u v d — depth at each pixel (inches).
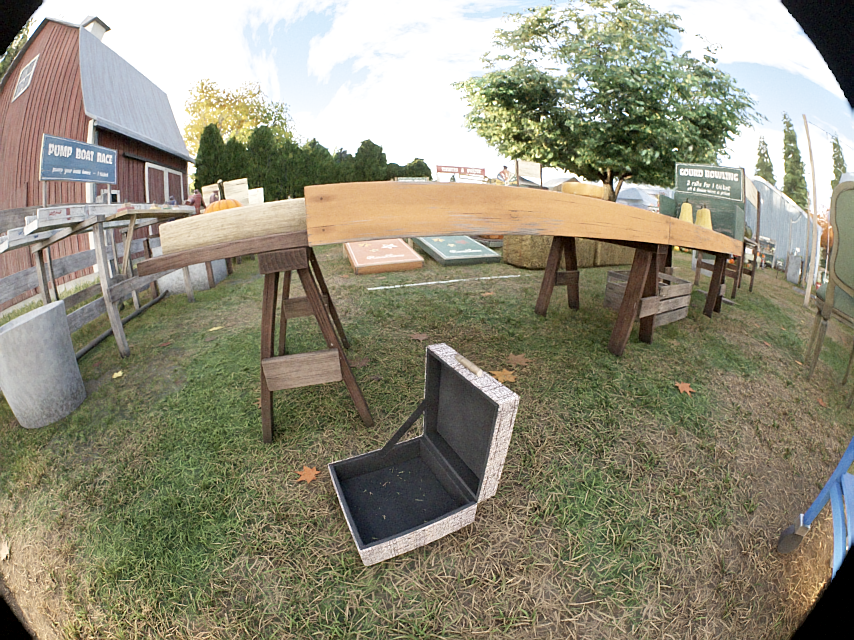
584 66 207.38
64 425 20.55
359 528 16.97
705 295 69.19
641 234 28.39
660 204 63.25
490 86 326.86
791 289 104.46
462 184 20.40
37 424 17.56
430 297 68.50
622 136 294.30
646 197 505.13
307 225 18.27
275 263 19.17
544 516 17.18
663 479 17.26
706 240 35.70
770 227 285.77
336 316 42.53
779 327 41.48
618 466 19.88
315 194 17.70
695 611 5.99
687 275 102.67
